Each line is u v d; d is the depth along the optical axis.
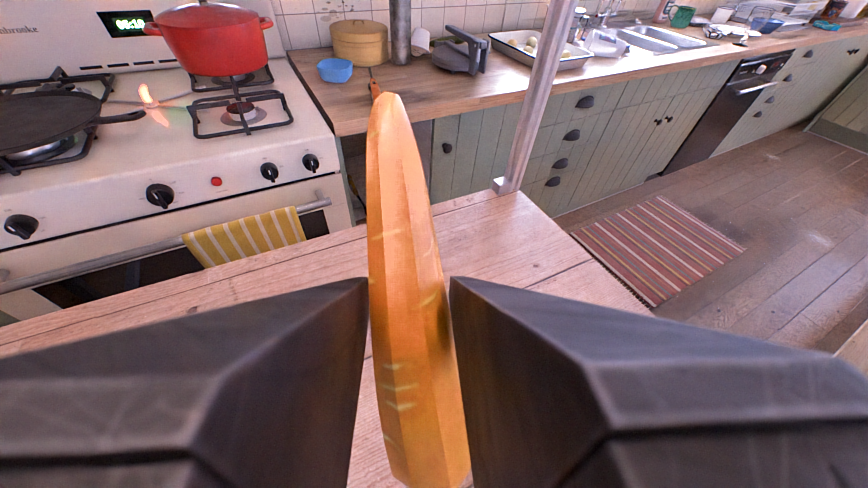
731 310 1.560
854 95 2.716
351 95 0.906
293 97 0.869
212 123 0.747
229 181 0.702
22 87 0.751
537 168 1.411
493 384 0.055
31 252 0.607
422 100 0.909
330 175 0.810
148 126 0.722
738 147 2.759
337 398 0.062
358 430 0.364
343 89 0.932
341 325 0.066
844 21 2.041
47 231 0.601
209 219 0.733
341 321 0.066
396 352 0.096
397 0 0.958
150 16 0.863
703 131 1.989
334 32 1.019
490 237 0.595
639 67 1.232
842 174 2.534
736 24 1.926
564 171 1.538
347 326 0.072
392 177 0.103
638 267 1.713
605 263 1.720
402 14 0.985
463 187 1.255
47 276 0.596
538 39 1.358
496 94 0.971
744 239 1.929
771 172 2.497
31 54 0.810
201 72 0.816
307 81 0.959
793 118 2.769
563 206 1.787
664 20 1.819
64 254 0.637
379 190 0.103
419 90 0.958
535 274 0.539
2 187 0.553
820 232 2.015
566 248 0.585
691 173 2.421
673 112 1.664
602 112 1.363
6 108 0.649
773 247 1.893
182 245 0.683
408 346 0.096
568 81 1.082
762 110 2.271
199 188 0.681
